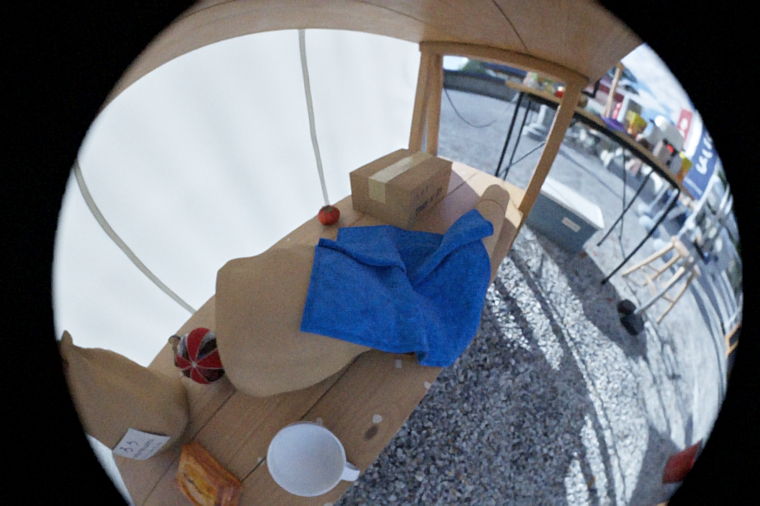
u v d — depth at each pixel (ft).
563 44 0.419
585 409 1.544
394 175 1.436
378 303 0.848
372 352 1.036
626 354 1.883
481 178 2.308
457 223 1.287
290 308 0.643
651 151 0.997
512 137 8.480
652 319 2.197
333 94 1.500
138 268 0.826
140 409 0.362
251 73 0.823
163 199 0.840
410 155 1.726
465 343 1.082
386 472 1.332
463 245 1.130
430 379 0.962
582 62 0.507
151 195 0.736
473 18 0.517
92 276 0.419
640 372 1.666
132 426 0.282
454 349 1.043
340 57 1.228
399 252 1.378
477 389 1.798
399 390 0.927
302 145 1.649
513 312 2.325
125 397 0.304
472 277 1.090
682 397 1.122
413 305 0.917
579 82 0.789
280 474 0.517
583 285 2.619
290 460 0.624
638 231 4.317
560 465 1.262
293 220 2.099
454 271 1.117
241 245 1.672
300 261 0.852
